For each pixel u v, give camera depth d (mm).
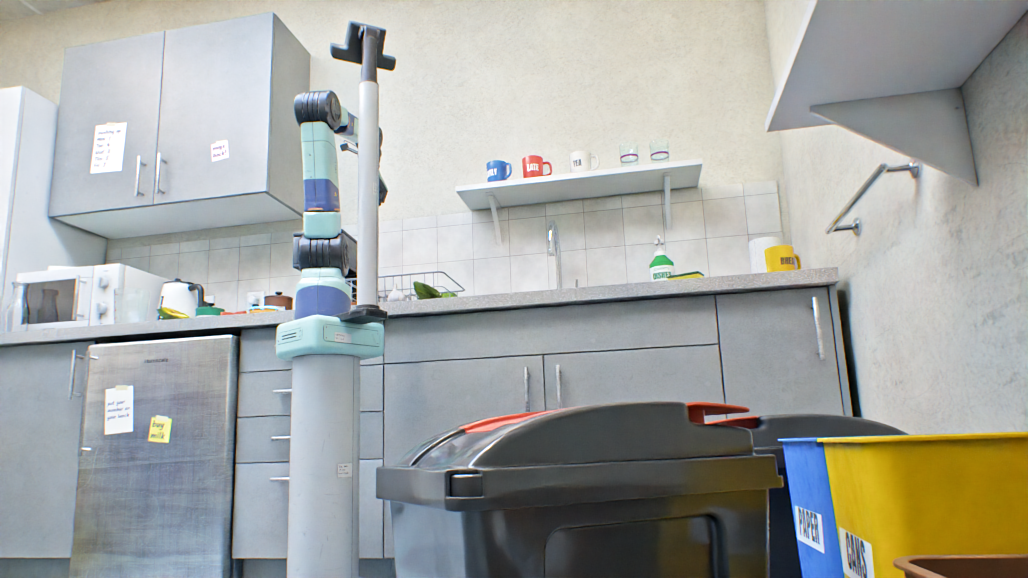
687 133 2622
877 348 1654
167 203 2682
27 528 2253
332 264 1767
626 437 717
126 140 2769
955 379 1253
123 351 2251
